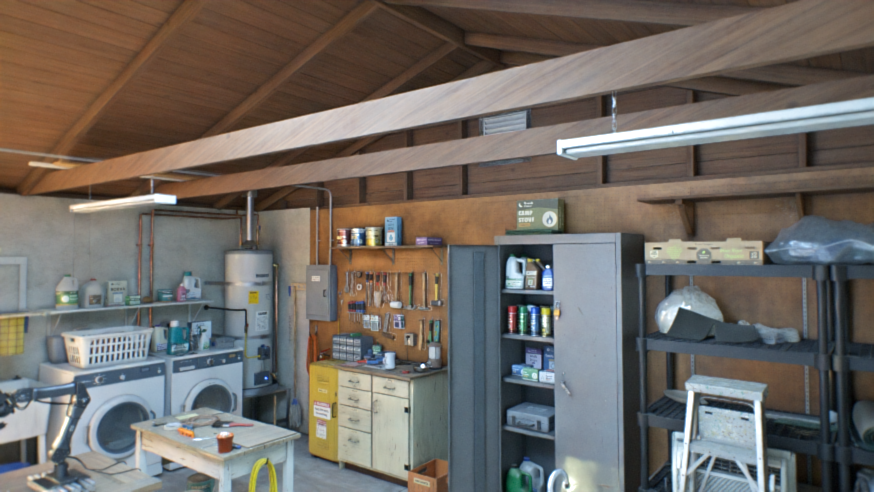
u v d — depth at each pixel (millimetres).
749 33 1562
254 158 5409
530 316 4128
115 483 2844
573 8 2776
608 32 3257
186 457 3250
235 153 3006
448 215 4917
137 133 4468
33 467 3046
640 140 1702
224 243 6218
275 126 2807
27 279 4789
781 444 2885
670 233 3808
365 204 5528
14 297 4716
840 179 3263
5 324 4348
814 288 3324
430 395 4640
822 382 2796
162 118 4355
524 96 1974
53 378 4568
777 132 1538
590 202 4149
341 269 5702
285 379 6188
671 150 3907
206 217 6009
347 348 5365
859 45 1429
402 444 4492
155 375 4819
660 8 2528
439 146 3305
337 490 4524
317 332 5894
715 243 3111
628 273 3654
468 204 4794
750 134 1561
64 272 5002
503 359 4170
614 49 1787
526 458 4255
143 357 4814
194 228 5949
